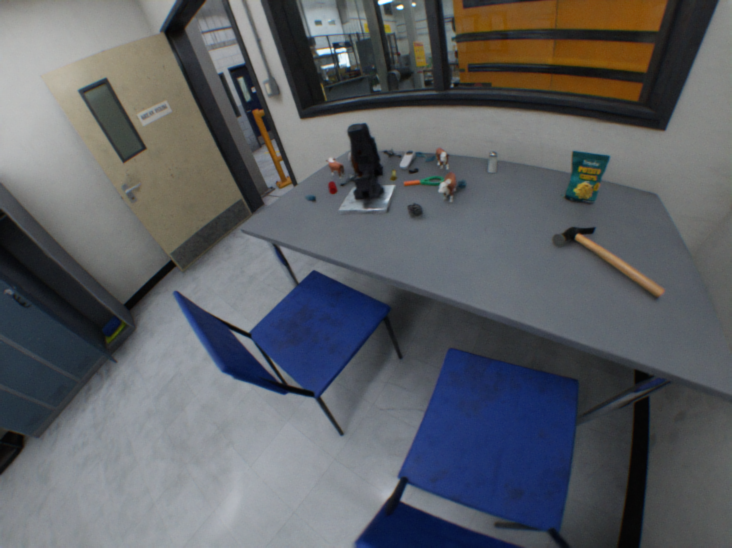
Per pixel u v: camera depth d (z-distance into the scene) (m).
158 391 1.307
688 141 0.396
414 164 1.012
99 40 1.095
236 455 0.967
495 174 0.823
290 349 0.830
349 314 0.882
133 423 1.149
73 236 1.479
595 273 0.433
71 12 0.855
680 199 0.500
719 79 0.261
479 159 0.938
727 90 0.260
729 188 0.366
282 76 1.196
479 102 0.788
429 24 0.695
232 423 1.094
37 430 1.092
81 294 1.624
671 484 0.339
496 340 1.109
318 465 0.892
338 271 1.733
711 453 0.276
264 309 1.637
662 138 0.449
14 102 0.828
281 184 3.156
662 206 0.499
